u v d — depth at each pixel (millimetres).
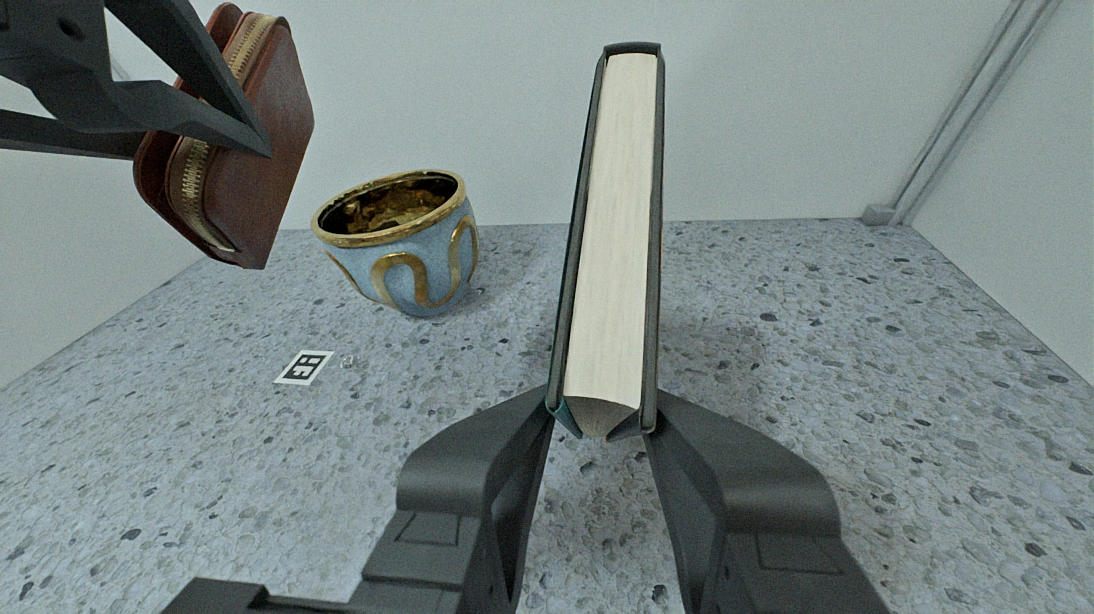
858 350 400
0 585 327
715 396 380
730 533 61
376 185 528
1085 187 347
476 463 71
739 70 483
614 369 98
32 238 565
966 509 279
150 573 319
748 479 63
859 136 512
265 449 401
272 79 158
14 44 71
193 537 338
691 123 540
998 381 353
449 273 465
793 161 552
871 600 50
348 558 308
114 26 589
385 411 420
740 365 405
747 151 553
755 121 523
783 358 405
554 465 346
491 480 71
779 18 439
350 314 571
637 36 477
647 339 97
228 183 143
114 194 655
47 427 469
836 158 538
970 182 464
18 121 111
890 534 273
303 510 344
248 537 332
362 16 517
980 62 427
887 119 492
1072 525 263
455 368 457
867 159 531
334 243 400
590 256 113
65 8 75
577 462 346
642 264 109
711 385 391
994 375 358
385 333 525
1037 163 389
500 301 547
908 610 241
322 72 583
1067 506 272
